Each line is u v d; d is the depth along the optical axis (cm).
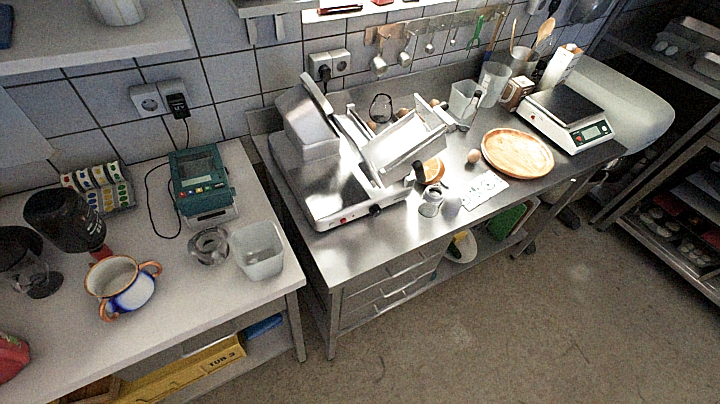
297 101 93.5
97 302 79.3
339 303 105.7
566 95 136.9
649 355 173.8
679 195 187.6
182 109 93.0
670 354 175.1
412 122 98.7
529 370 163.8
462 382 157.9
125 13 64.1
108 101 90.2
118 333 75.5
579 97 136.7
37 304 78.0
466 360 164.1
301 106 93.2
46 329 74.9
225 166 109.2
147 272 80.2
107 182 96.1
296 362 157.0
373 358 160.9
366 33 112.6
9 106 81.0
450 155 121.9
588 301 189.6
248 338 136.0
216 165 92.2
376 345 164.8
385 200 98.4
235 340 122.9
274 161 112.5
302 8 81.0
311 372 155.0
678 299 195.5
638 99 146.9
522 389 158.3
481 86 136.9
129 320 77.4
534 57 142.5
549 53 175.4
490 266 198.1
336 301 103.0
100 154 99.4
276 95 113.6
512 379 160.6
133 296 75.1
